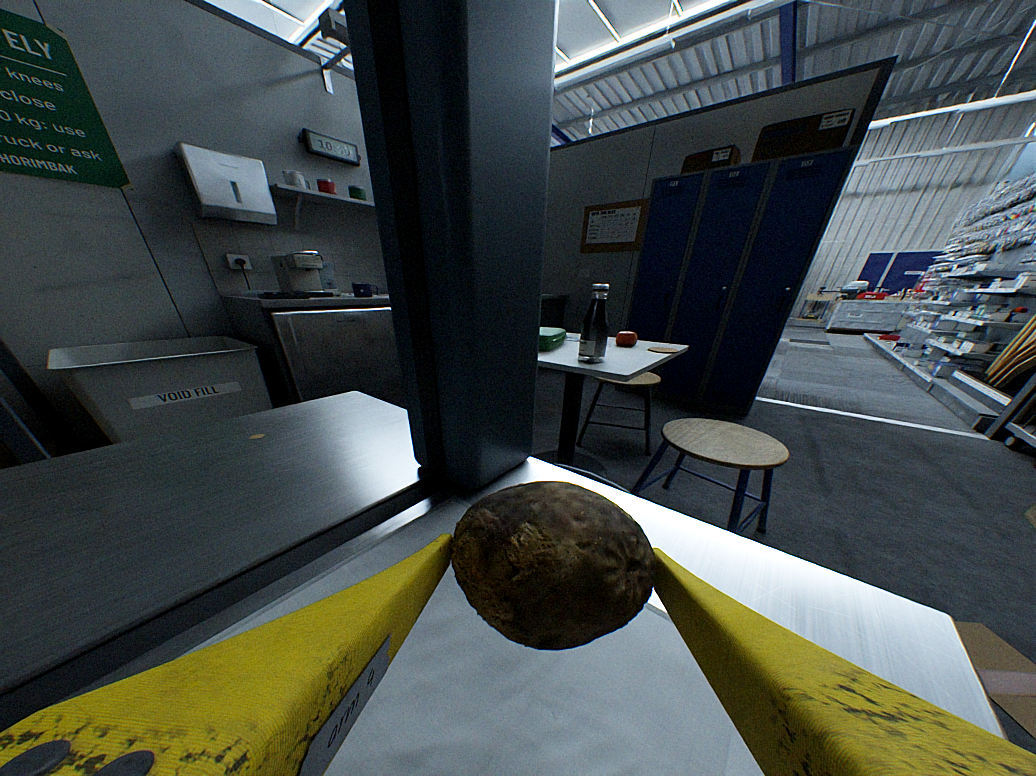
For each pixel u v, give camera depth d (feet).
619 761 0.376
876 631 0.528
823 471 4.944
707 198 6.084
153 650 0.484
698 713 0.420
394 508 0.814
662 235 6.735
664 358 3.378
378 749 0.383
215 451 1.050
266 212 5.306
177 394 4.147
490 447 0.828
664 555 0.317
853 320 20.506
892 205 25.932
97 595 0.566
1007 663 2.405
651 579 0.284
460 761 0.374
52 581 0.591
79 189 4.185
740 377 6.821
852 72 5.564
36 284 4.169
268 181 5.522
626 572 0.270
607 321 2.917
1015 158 21.688
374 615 0.197
